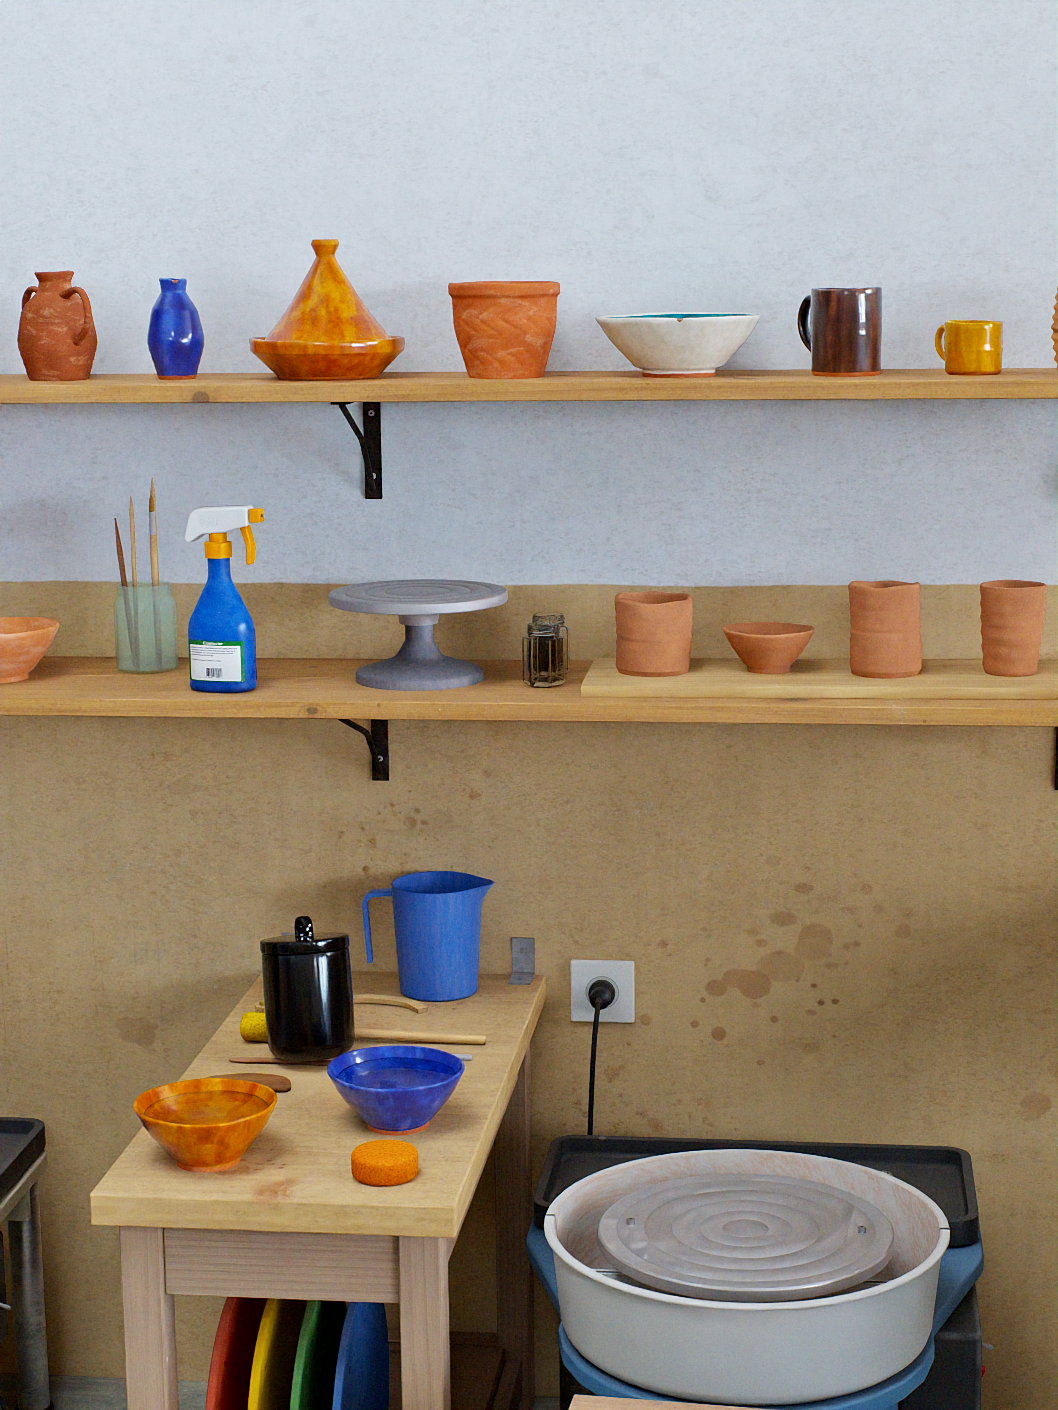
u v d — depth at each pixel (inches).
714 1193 110.45
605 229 122.41
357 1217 99.69
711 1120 130.28
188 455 127.06
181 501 127.55
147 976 132.59
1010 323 120.91
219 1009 132.45
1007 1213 129.28
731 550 124.60
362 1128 107.87
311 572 127.42
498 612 126.63
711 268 122.15
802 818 126.70
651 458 124.23
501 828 128.72
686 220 121.86
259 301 125.15
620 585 125.61
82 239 125.65
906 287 121.19
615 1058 130.29
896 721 113.29
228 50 123.01
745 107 120.53
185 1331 136.17
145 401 117.15
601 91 121.21
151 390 117.02
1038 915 126.16
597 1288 101.58
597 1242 111.87
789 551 124.26
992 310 120.90
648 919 128.67
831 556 124.05
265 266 124.78
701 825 127.41
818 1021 128.59
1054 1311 129.96
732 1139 130.34
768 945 128.16
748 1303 98.45
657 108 121.04
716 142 121.00
